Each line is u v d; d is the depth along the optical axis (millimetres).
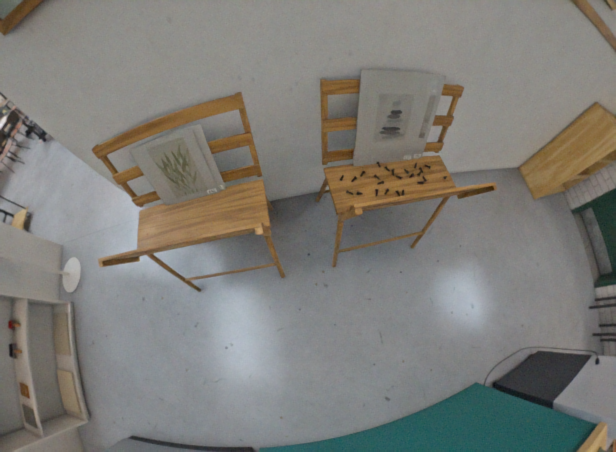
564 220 1368
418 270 1275
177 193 789
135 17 276
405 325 1169
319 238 1356
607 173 832
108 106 480
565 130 893
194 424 967
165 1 273
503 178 1514
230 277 1285
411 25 437
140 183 913
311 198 1446
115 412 934
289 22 423
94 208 1483
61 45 222
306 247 1339
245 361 1121
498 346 1066
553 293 1141
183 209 819
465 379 1018
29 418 426
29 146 2088
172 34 366
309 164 1134
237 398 1043
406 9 384
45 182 1672
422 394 1015
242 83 594
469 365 1048
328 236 1359
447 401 949
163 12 298
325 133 746
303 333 1175
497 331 1103
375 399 1028
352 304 1222
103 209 1474
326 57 553
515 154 1305
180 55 435
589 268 1168
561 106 675
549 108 720
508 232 1342
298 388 1067
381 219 1391
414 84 587
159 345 1136
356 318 1195
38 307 944
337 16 418
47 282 1109
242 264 1310
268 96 670
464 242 1326
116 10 233
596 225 1157
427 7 366
